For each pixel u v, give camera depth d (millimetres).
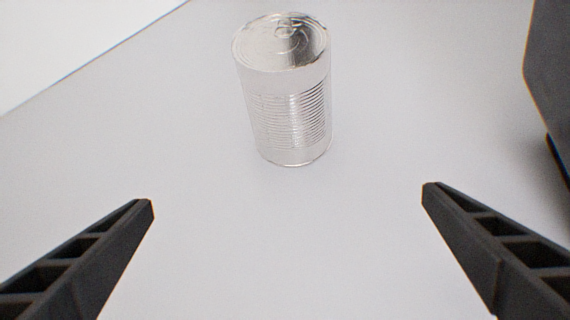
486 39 436
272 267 297
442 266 283
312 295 281
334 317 269
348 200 326
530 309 62
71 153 397
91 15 470
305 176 347
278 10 521
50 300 67
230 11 533
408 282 279
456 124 365
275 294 284
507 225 83
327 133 345
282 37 296
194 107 420
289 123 310
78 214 349
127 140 400
